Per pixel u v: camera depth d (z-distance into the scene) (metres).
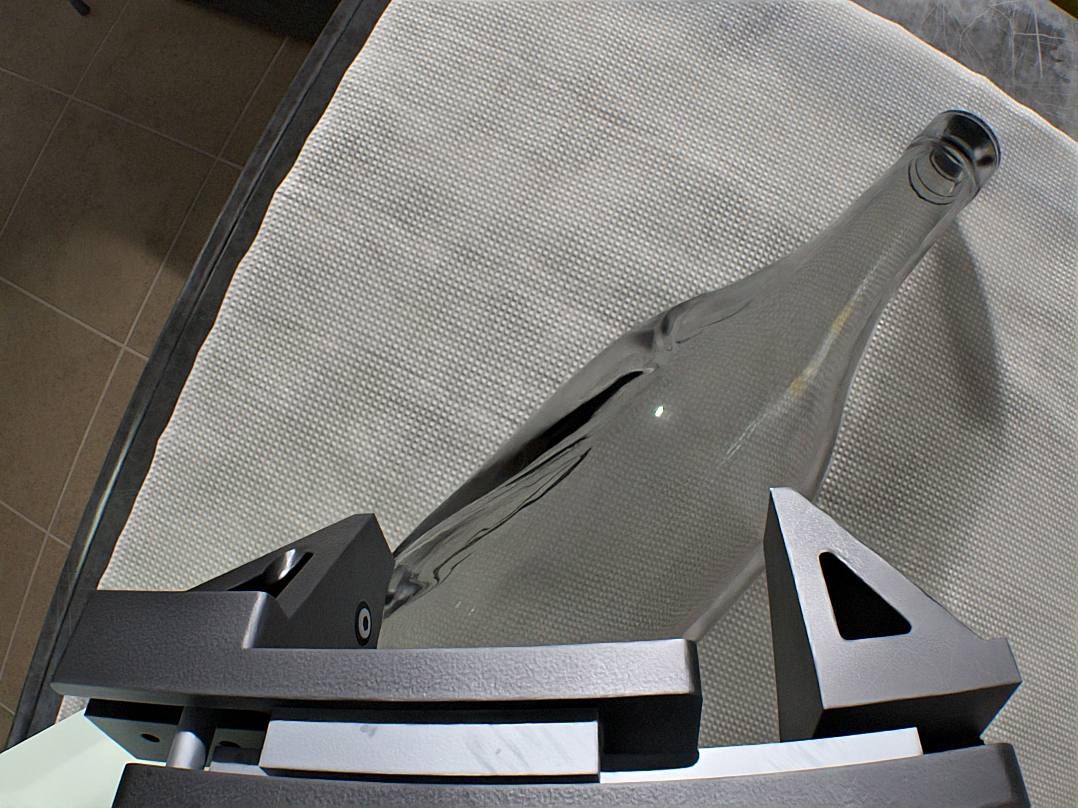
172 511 0.236
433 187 0.238
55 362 1.078
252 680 0.086
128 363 1.077
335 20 0.243
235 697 0.085
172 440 0.237
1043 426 0.234
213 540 0.236
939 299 0.235
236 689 0.085
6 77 1.097
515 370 0.237
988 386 0.235
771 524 0.134
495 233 0.237
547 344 0.236
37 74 1.096
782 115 0.239
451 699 0.082
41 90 1.095
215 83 1.092
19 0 1.103
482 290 0.238
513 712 0.082
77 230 1.085
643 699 0.080
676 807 0.069
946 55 0.241
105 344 1.078
